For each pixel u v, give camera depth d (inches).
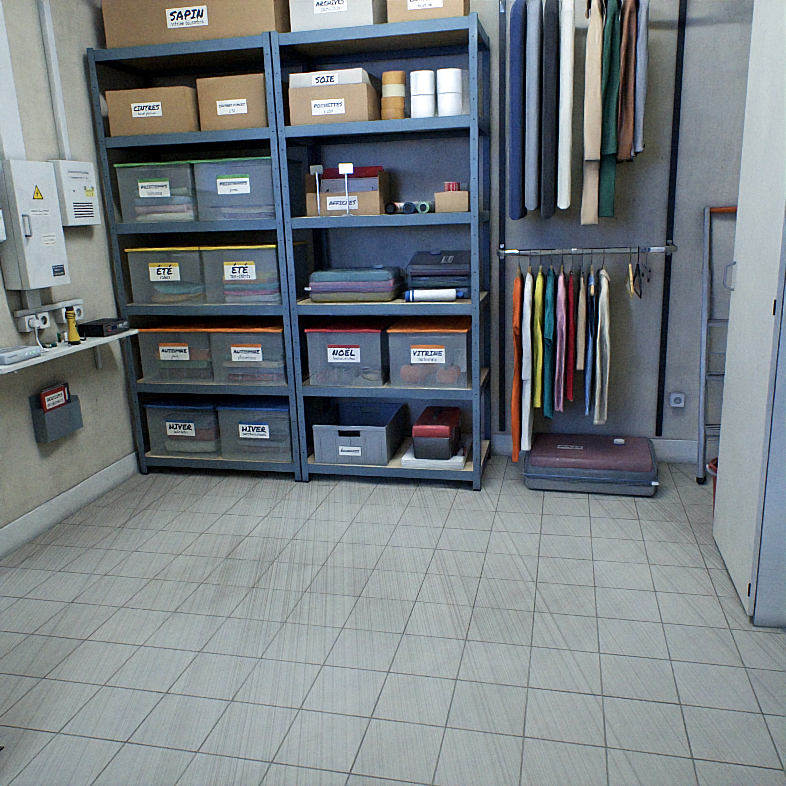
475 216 126.10
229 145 152.49
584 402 151.23
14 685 85.86
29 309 122.08
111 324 134.40
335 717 78.35
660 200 138.69
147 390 148.93
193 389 146.55
